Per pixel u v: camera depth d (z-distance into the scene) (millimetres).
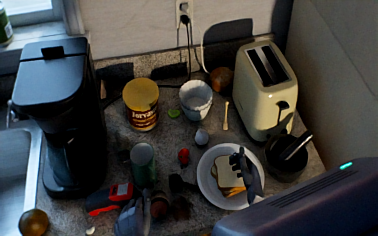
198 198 1173
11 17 1345
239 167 1158
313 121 1375
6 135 1356
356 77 1074
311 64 1339
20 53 1305
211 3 1398
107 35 1386
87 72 1071
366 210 269
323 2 1207
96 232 1105
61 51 1067
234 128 1353
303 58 1396
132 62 1454
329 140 1274
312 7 1284
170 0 1356
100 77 1464
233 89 1401
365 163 331
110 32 1381
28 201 1168
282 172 1137
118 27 1376
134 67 1470
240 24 1482
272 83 1205
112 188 1092
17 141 1381
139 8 1349
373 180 282
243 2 1426
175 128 1354
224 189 1162
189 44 1486
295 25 1432
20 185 1430
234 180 1176
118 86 1494
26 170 1466
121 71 1468
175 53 1471
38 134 1336
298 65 1445
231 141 1315
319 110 1320
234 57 1546
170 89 1482
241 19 1469
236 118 1383
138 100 1288
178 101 1440
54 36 1333
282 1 1461
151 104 1280
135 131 1347
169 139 1322
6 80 1383
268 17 1491
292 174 1136
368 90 1025
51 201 1170
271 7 1466
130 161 1151
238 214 320
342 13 1106
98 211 1119
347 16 1082
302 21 1370
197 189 1181
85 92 1151
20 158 1427
